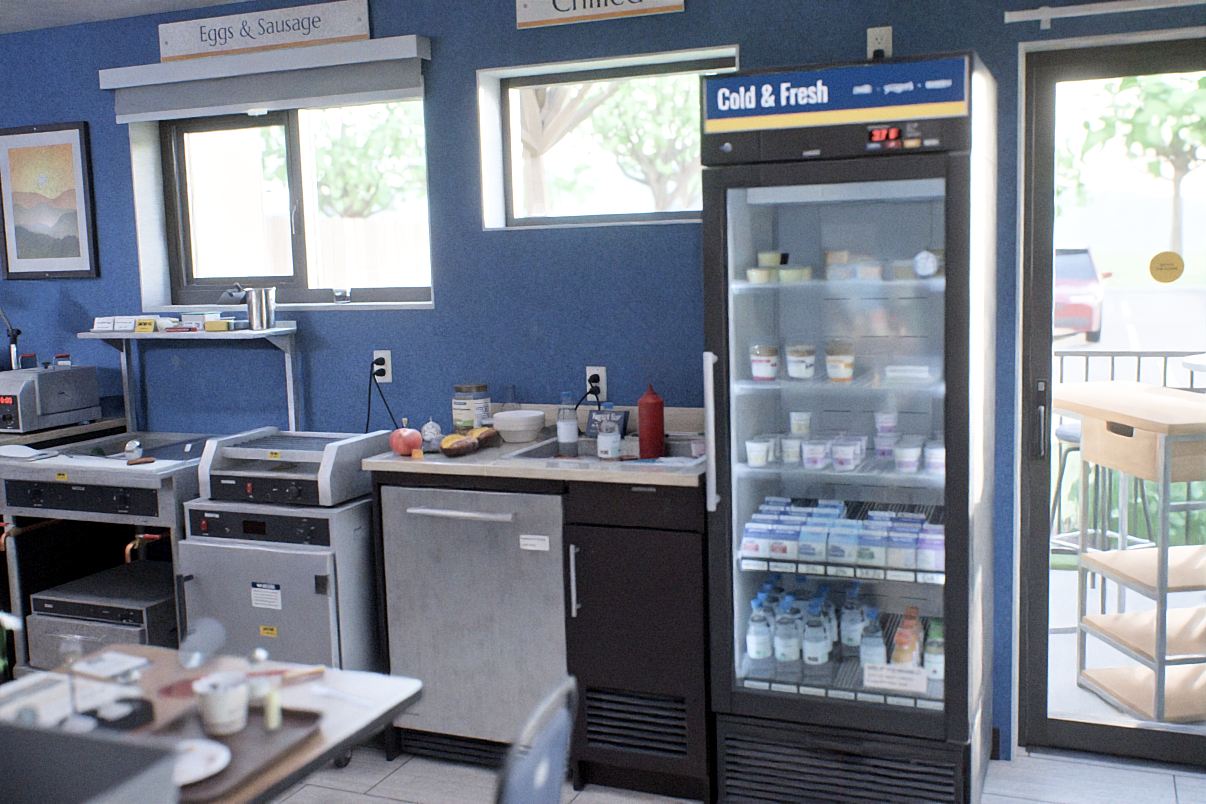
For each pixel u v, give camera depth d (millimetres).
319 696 2177
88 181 4623
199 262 4688
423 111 4050
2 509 4061
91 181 4637
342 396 4316
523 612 3447
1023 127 3396
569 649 3375
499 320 4035
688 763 3275
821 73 2857
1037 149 3439
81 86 4607
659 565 3238
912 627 3100
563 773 1976
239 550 3596
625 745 3358
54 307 4796
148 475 3708
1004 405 3442
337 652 3531
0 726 1479
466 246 4049
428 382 4171
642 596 3268
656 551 3236
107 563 4619
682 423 3808
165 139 4670
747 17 3592
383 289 4371
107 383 4737
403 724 3656
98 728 1985
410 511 3482
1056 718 3609
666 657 3263
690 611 3219
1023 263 3484
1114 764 3513
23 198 4774
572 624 3362
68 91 4635
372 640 3694
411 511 3481
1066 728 3601
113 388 4728
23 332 4877
